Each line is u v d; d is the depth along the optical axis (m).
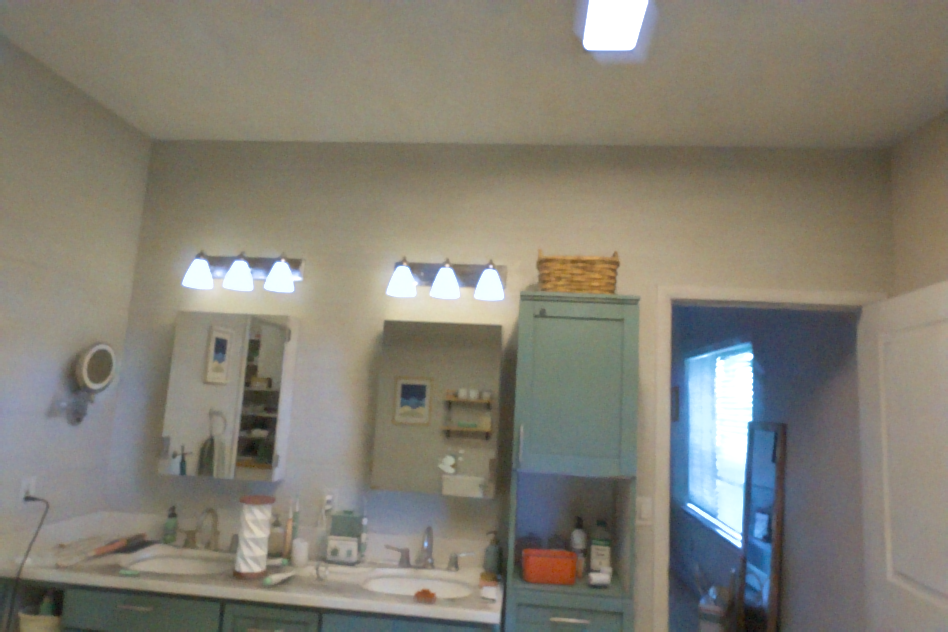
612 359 2.214
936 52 1.914
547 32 1.925
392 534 2.550
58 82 2.366
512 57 2.075
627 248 2.649
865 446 2.495
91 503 2.643
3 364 2.174
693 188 2.660
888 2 1.699
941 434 1.966
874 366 2.388
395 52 2.085
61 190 2.404
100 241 2.630
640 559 2.459
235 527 2.617
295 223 2.817
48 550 2.378
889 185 2.580
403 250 2.747
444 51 2.062
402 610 1.984
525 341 2.247
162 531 2.646
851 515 2.786
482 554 2.502
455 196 2.761
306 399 2.690
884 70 2.027
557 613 2.106
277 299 2.772
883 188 2.580
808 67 2.035
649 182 2.683
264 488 2.651
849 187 2.595
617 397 2.193
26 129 2.229
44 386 2.361
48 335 2.370
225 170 2.891
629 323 2.220
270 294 2.778
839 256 2.557
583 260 2.334
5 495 2.205
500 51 2.044
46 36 2.109
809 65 2.023
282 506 2.632
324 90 2.376
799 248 2.578
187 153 2.924
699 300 2.587
